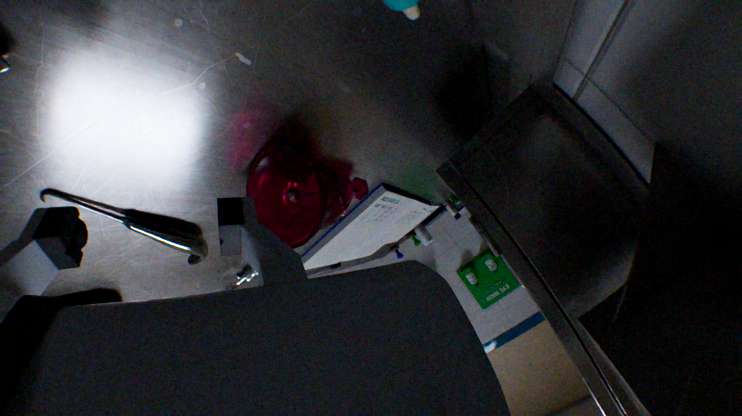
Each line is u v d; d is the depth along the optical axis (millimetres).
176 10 88
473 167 254
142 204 169
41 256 52
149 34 88
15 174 83
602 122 159
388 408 52
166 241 196
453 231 2166
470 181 256
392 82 227
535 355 1759
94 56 78
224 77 135
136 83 103
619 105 127
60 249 56
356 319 64
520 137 229
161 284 276
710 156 78
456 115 362
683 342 68
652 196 113
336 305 66
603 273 186
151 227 181
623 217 177
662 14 60
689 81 68
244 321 54
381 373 56
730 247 77
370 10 148
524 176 228
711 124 68
